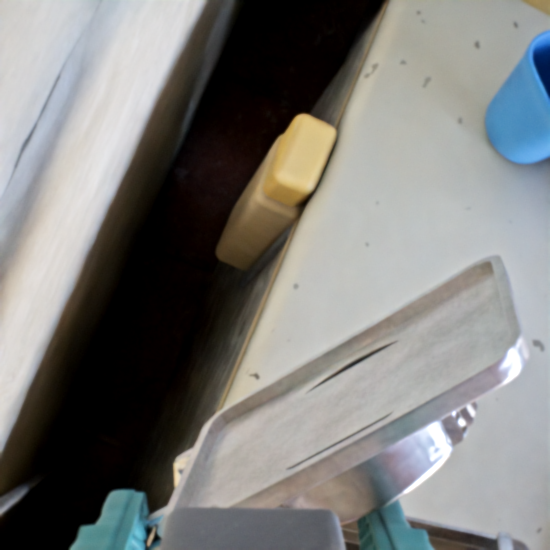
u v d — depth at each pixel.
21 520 1.380
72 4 0.245
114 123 0.470
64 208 0.424
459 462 0.579
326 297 0.580
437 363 0.272
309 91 1.564
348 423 0.273
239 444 0.313
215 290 1.225
